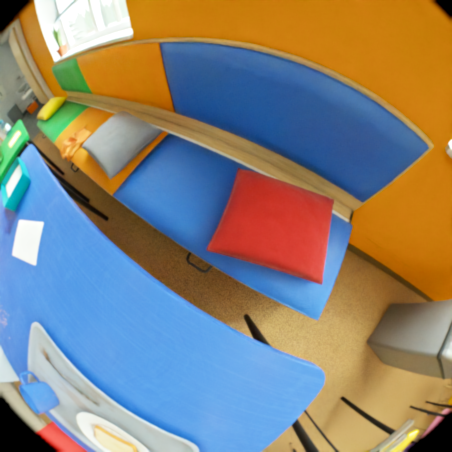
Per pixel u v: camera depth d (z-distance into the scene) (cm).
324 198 54.7
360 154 41.8
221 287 92.7
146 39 42.5
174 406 16.5
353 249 97.6
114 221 104.6
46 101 143.5
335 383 67.4
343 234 58.2
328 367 73.0
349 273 95.7
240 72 40.4
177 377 19.0
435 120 21.3
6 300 17.4
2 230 24.8
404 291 88.5
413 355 37.0
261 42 34.5
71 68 63.2
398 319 66.6
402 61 17.3
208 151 71.1
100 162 58.7
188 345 21.3
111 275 24.5
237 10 27.0
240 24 31.2
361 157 42.4
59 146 77.4
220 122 62.9
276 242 46.8
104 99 92.1
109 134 60.9
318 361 75.3
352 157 44.6
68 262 24.5
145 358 19.8
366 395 58.1
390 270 88.7
